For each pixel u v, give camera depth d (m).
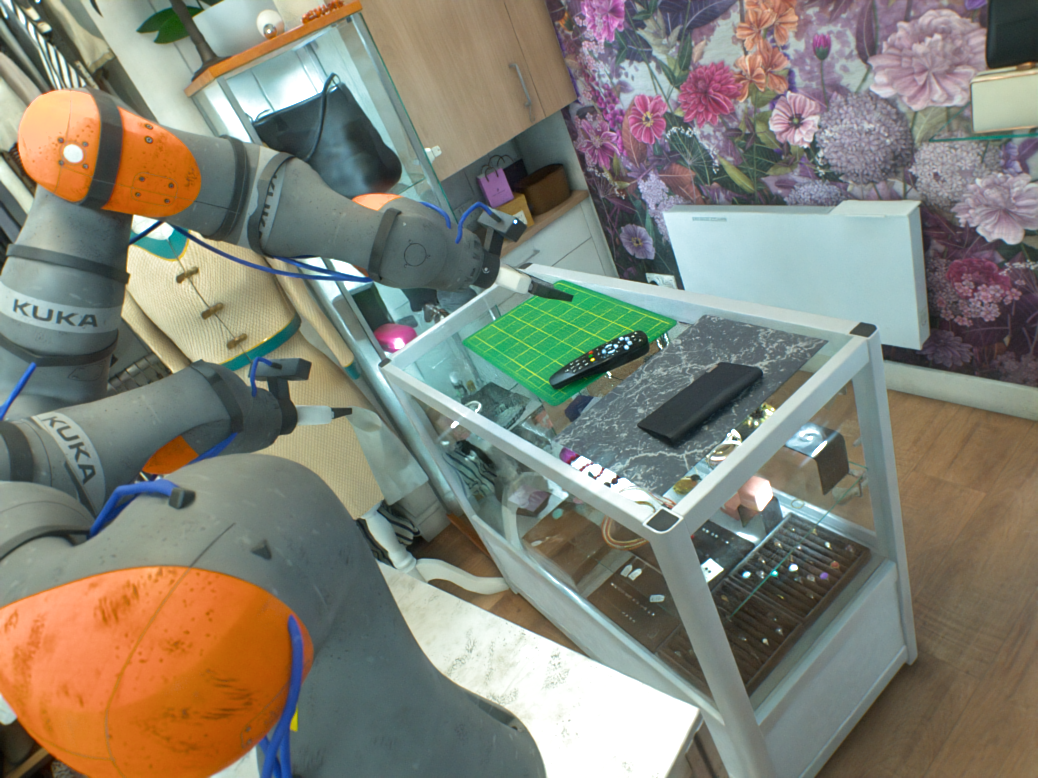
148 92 1.663
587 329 1.386
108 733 0.363
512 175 2.779
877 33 1.575
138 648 0.373
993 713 1.335
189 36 1.689
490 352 1.473
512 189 2.797
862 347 1.021
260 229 0.853
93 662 0.371
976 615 1.501
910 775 1.306
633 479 0.971
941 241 1.765
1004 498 1.705
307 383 1.649
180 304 1.441
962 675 1.414
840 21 1.620
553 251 2.701
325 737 0.511
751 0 1.752
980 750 1.293
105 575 0.399
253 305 1.519
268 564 0.426
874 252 1.831
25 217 1.953
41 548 0.450
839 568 1.302
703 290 2.439
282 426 1.035
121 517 0.441
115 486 0.772
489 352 1.474
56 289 0.785
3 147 1.438
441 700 0.569
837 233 1.882
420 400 1.666
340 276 0.941
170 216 0.798
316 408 1.059
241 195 0.819
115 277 0.840
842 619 1.239
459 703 0.601
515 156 2.910
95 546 0.421
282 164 0.856
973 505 1.724
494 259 1.033
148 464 0.881
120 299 0.859
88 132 0.708
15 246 0.789
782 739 1.220
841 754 1.385
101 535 0.432
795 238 1.999
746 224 2.106
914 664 1.470
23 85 1.458
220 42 1.600
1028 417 1.863
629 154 2.428
